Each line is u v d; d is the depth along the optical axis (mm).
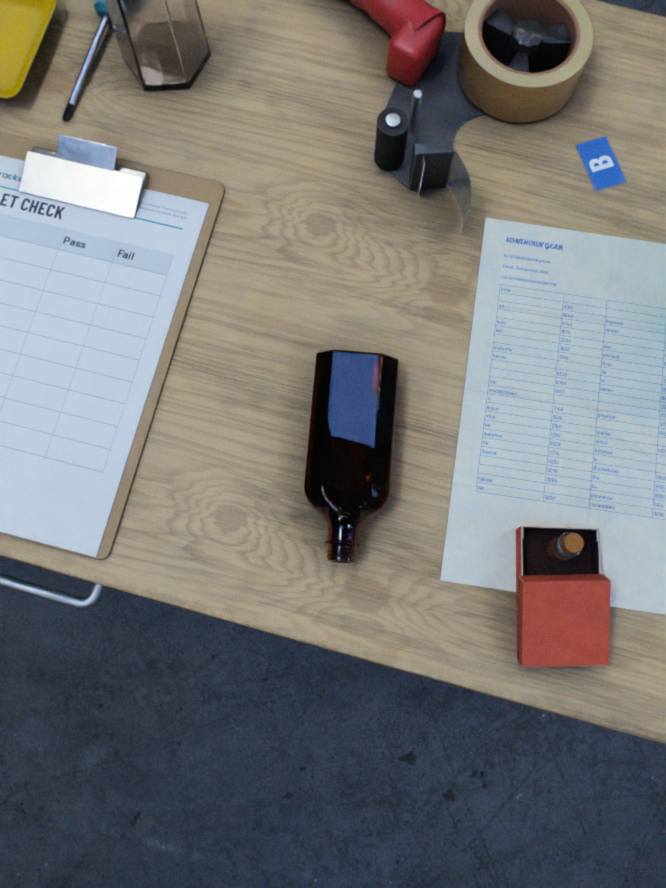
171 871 1385
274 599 645
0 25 753
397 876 1384
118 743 1430
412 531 657
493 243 710
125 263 702
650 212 717
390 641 639
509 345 690
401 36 702
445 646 638
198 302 698
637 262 706
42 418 673
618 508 661
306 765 1423
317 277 703
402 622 642
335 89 743
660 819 1404
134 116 737
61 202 714
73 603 748
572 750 1428
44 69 747
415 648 638
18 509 656
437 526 658
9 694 1447
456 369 686
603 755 1427
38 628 1471
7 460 665
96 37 739
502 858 1391
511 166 726
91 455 666
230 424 676
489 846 1395
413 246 710
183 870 1386
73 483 661
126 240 707
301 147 730
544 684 632
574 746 1430
